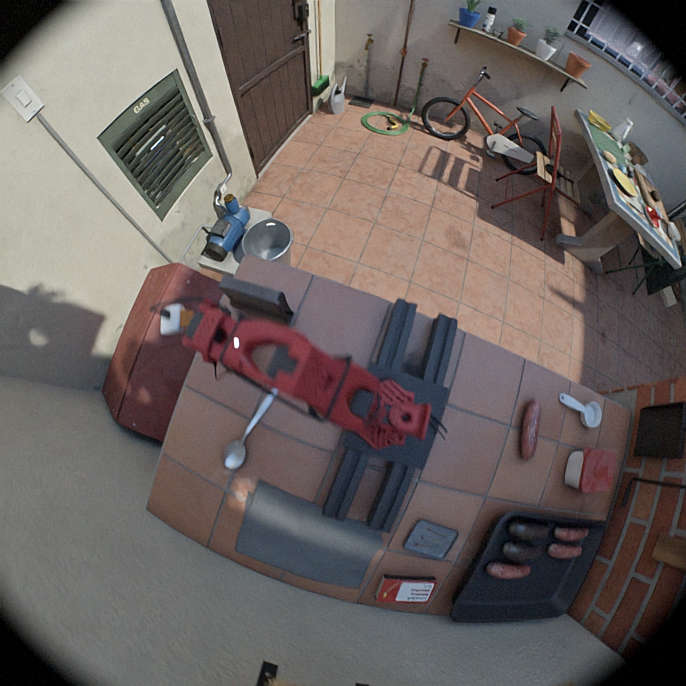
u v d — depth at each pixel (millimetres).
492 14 779
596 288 1526
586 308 1483
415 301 1470
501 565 389
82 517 294
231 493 465
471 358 526
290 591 398
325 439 491
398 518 454
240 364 283
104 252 796
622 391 553
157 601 230
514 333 1433
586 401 500
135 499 461
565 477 451
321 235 1563
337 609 376
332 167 1705
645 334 1444
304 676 190
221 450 483
